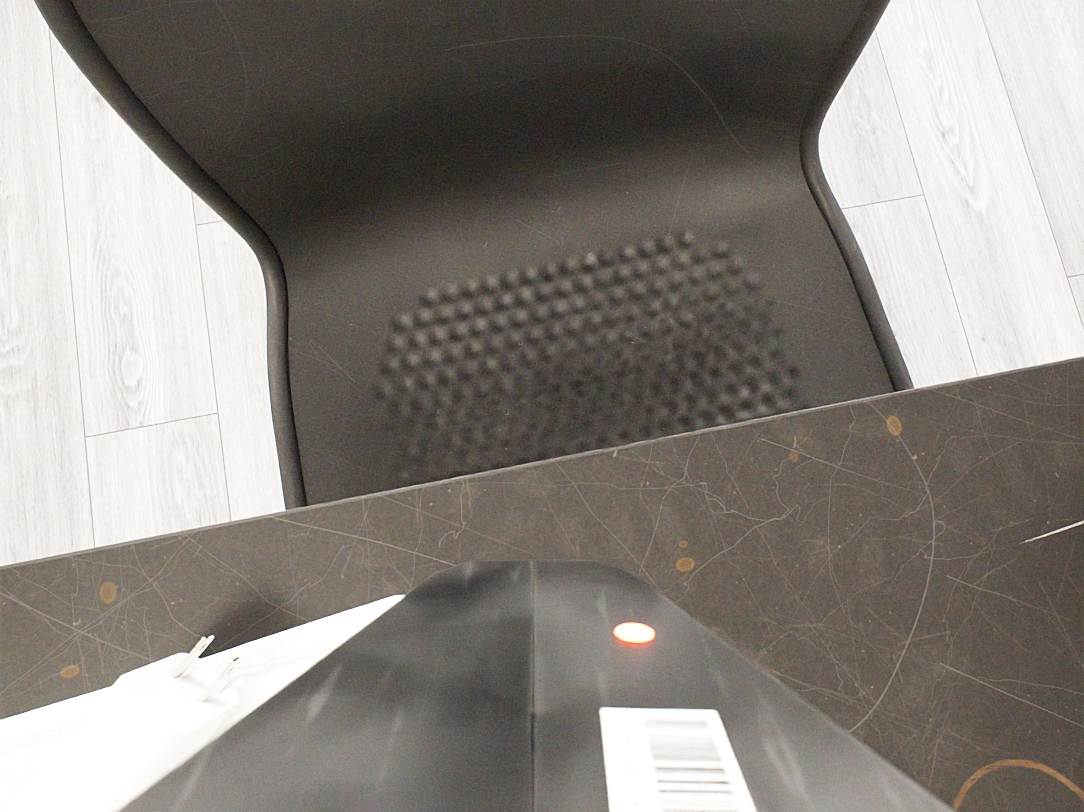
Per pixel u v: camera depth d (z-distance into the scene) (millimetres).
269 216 486
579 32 445
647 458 274
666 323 569
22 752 247
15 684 251
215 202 450
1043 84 1146
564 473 271
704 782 57
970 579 271
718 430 277
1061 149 1128
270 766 59
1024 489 277
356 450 525
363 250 538
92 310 1023
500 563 108
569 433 552
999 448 280
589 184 557
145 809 54
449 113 476
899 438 279
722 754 61
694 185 565
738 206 569
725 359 561
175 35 366
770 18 457
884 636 266
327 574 262
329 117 446
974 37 1156
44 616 255
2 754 246
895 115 1126
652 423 552
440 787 56
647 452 274
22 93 1075
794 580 268
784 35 468
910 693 263
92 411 999
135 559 260
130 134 1071
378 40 413
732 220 570
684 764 59
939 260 1087
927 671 264
